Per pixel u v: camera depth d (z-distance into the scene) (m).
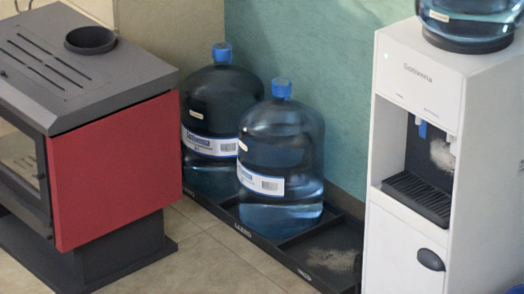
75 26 4.037
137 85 3.728
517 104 3.295
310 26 4.124
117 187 3.837
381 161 3.540
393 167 3.585
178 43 4.396
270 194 4.100
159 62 3.844
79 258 3.935
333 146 4.242
